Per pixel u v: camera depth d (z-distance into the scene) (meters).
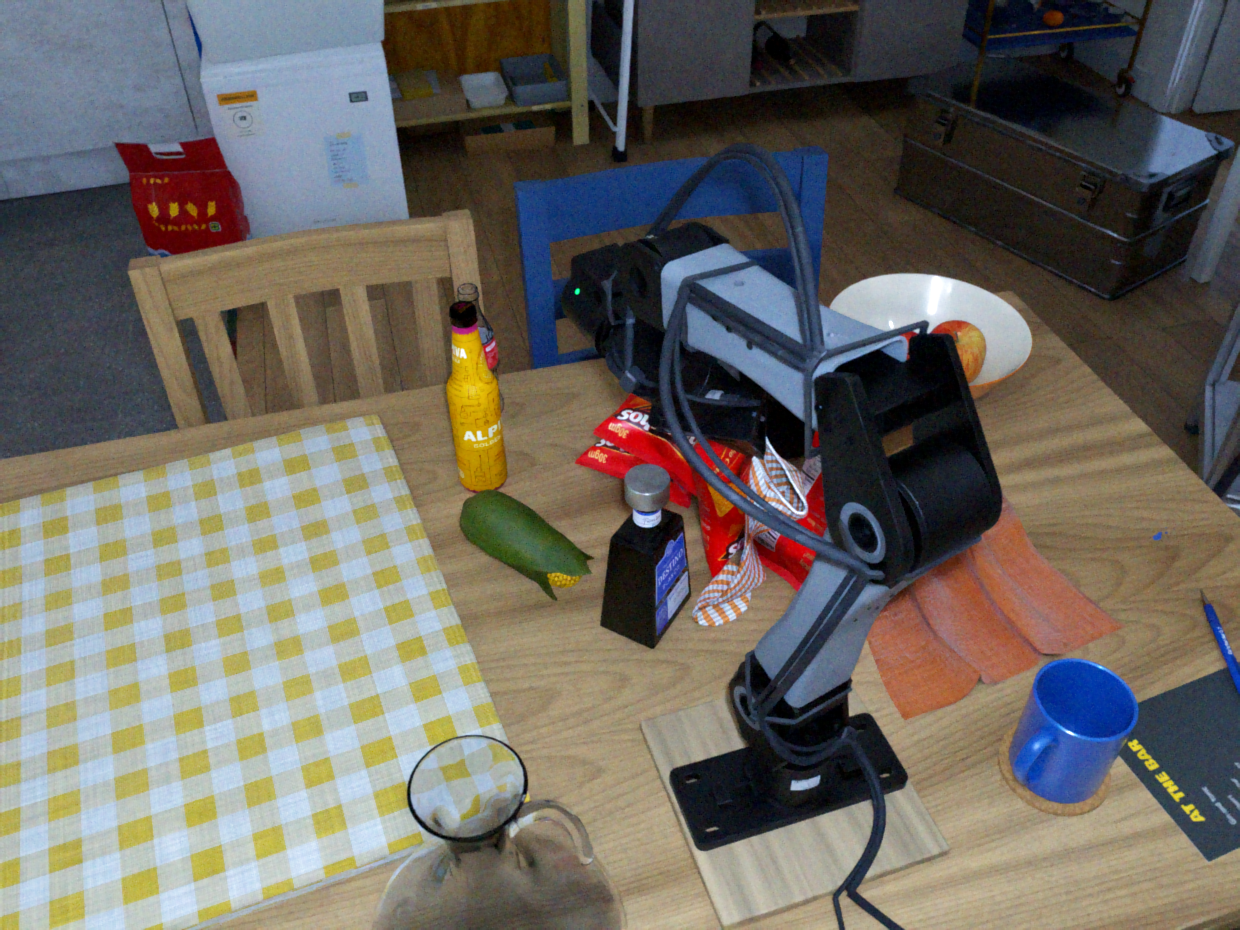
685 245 0.735
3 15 2.931
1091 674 0.885
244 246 1.267
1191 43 3.607
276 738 0.932
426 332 1.403
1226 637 1.025
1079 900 0.828
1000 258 3.011
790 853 0.850
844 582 0.615
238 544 1.115
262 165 2.864
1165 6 3.665
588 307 0.835
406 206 3.054
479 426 1.121
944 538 0.590
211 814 0.874
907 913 0.823
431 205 3.265
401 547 1.103
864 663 1.006
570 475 1.208
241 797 0.886
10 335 2.758
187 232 2.745
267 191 2.914
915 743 0.939
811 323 0.578
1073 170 2.768
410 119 3.404
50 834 0.861
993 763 0.923
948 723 0.955
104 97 3.144
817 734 0.842
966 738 0.943
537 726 0.956
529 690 0.986
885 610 1.053
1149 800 0.894
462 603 1.066
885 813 0.836
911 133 3.160
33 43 2.998
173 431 1.272
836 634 0.712
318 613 1.043
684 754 0.920
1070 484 1.191
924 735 0.945
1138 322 2.767
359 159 2.927
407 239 1.311
